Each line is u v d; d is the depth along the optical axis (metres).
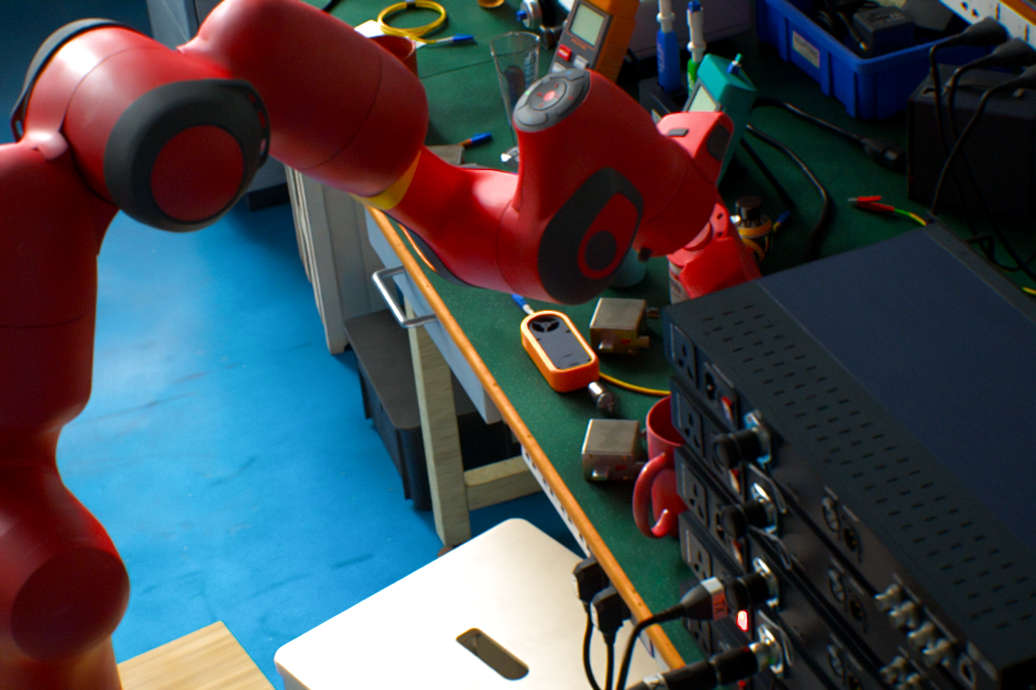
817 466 1.500
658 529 1.929
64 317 1.605
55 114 1.613
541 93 1.838
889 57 2.453
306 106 1.632
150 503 3.278
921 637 1.390
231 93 1.570
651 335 2.205
